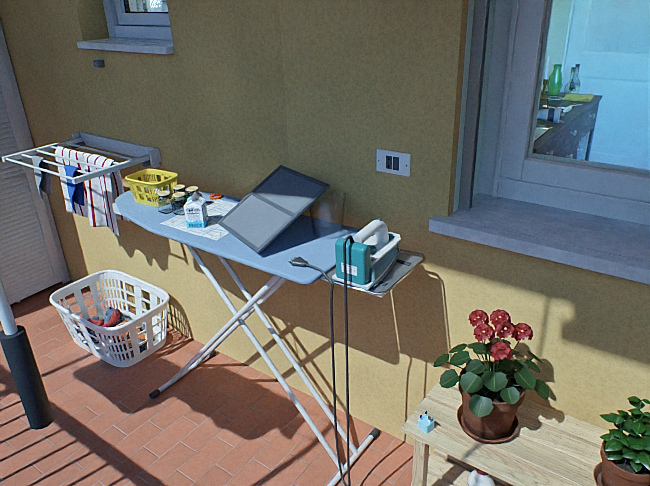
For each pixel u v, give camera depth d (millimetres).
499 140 1696
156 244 2670
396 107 1612
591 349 1532
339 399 2277
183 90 2138
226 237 1810
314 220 1909
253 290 2348
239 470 2038
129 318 2983
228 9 1851
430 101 1541
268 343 2427
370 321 2002
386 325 1962
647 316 1407
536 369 1505
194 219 1871
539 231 1534
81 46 2369
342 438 2160
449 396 1709
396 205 1742
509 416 1493
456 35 1429
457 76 1470
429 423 1570
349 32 1612
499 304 1654
